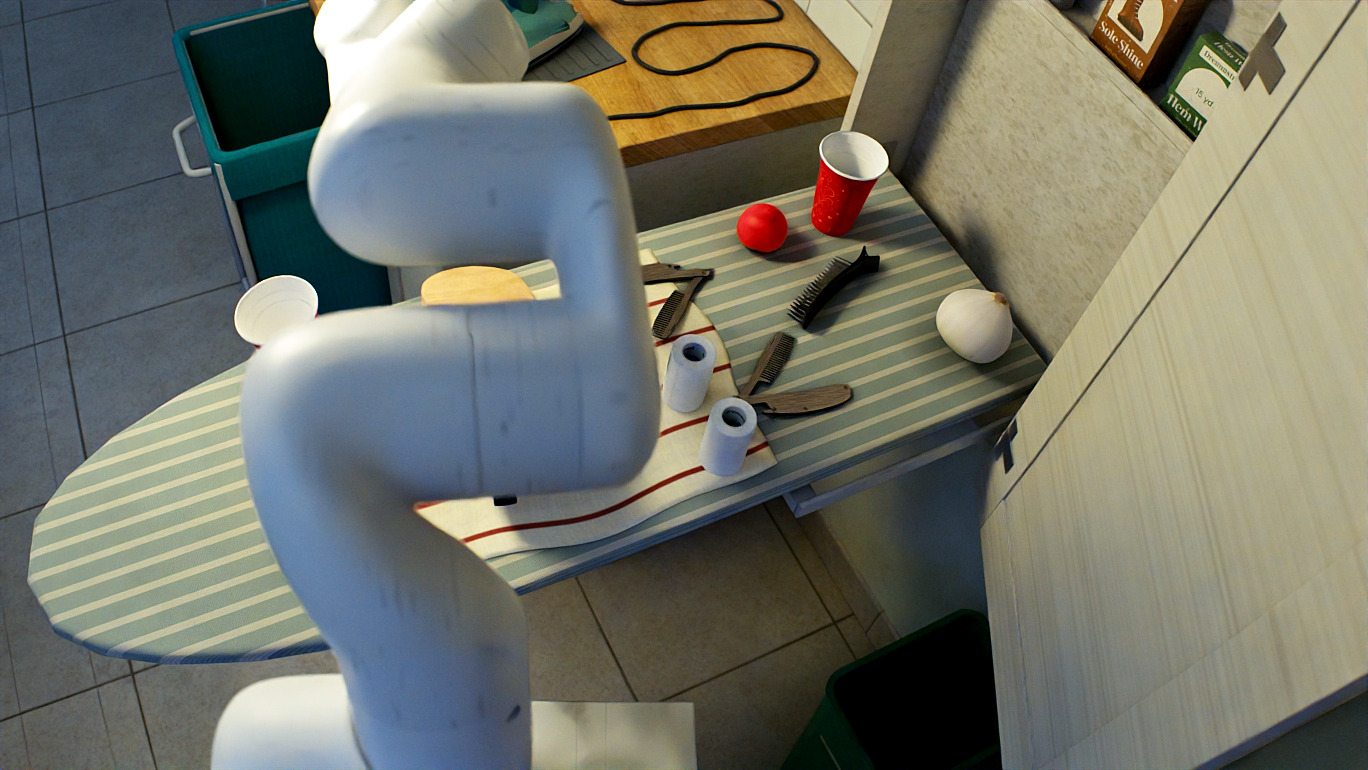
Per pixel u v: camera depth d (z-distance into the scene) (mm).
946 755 1718
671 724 901
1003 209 1231
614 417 417
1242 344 690
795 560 2003
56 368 1998
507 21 623
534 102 455
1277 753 1090
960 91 1230
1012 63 1135
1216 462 707
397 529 397
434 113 442
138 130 2415
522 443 412
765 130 1359
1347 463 567
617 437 421
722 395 1069
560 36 1328
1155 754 725
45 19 2616
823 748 1518
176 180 2337
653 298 1130
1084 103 1060
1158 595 762
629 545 960
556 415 412
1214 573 691
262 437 379
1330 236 603
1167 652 737
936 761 1755
